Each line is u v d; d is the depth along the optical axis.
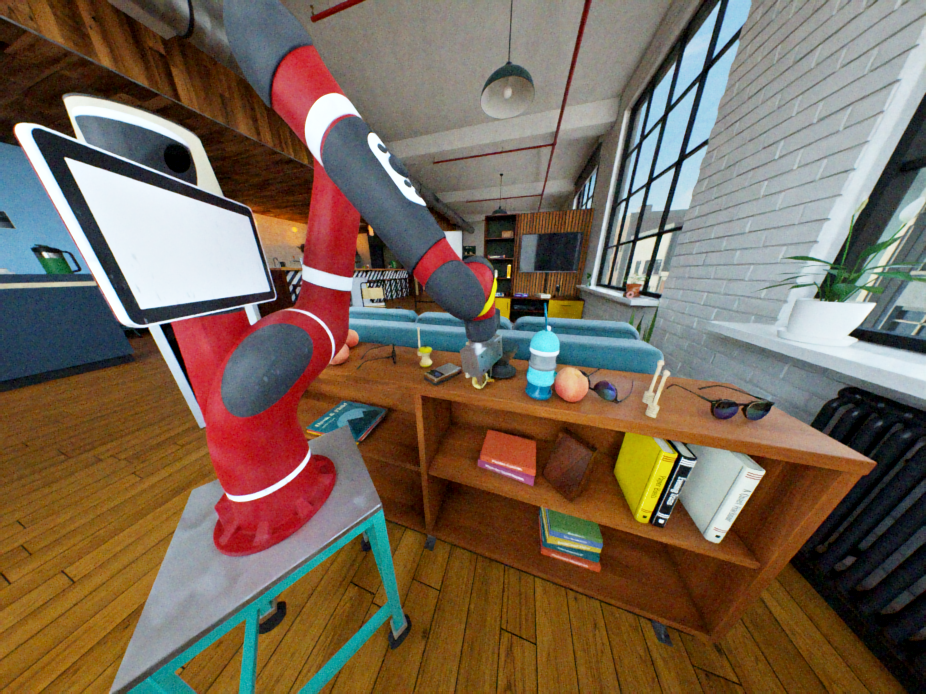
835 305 0.669
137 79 1.867
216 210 0.324
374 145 0.282
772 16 1.073
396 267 11.599
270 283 0.433
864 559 0.577
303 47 0.258
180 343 0.304
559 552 0.755
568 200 6.278
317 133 0.271
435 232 0.311
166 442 1.393
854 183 0.764
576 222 3.735
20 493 1.074
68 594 0.738
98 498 1.050
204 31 1.631
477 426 0.942
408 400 1.015
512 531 0.839
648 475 0.550
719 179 1.291
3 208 2.745
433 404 0.737
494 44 2.293
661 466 0.517
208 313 0.299
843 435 0.639
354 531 0.424
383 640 0.646
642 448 0.584
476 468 0.742
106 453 1.309
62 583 0.764
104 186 0.206
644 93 2.489
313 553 0.375
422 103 3.101
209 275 0.305
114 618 0.687
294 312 0.391
